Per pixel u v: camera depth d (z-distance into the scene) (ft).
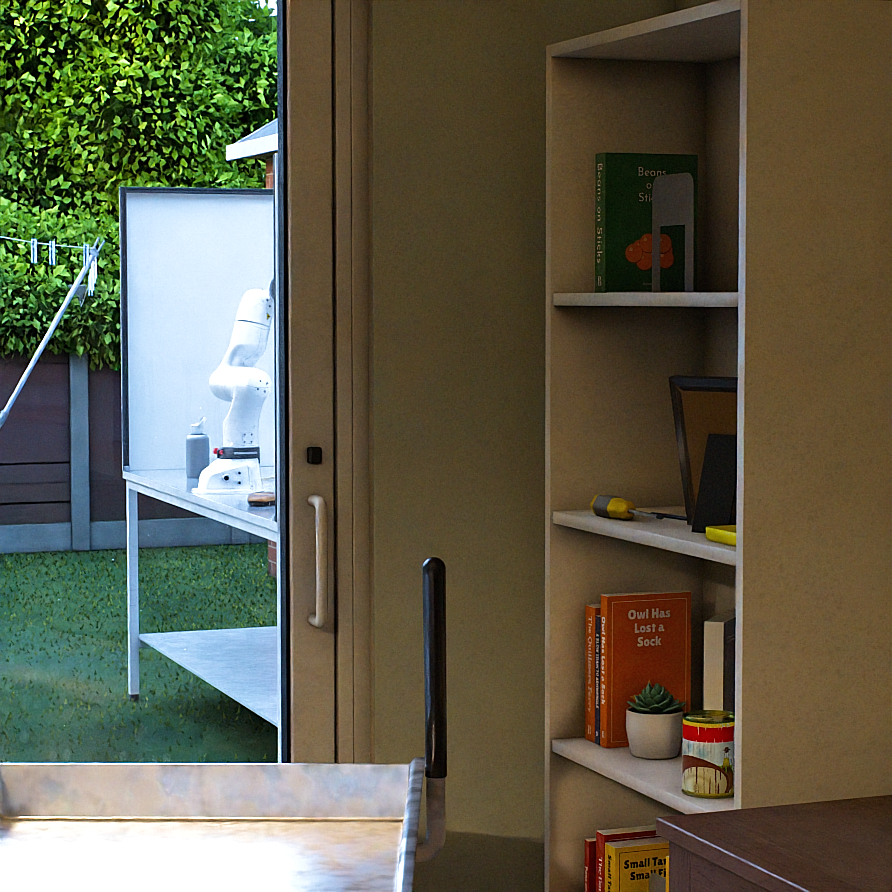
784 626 8.935
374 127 10.724
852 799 8.841
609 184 10.336
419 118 10.805
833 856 7.943
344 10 10.714
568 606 10.690
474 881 11.171
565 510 10.648
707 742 9.417
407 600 10.942
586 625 10.650
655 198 10.225
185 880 8.913
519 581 11.155
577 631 10.716
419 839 11.047
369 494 10.913
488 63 10.917
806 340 8.887
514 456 11.102
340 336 10.812
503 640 11.144
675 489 10.859
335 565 10.920
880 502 9.061
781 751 8.967
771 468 8.867
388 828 9.781
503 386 11.056
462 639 11.062
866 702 9.098
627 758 10.255
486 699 11.131
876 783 9.140
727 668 9.902
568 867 10.779
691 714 9.620
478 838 11.163
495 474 11.070
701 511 9.648
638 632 10.498
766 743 8.939
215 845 9.481
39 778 9.934
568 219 10.560
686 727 9.483
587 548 10.707
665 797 9.574
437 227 10.875
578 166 10.562
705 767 9.426
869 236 8.962
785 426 8.878
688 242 9.930
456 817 11.112
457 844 11.124
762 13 8.722
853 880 7.617
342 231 10.781
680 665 10.590
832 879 7.630
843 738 9.069
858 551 9.038
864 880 7.617
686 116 10.752
